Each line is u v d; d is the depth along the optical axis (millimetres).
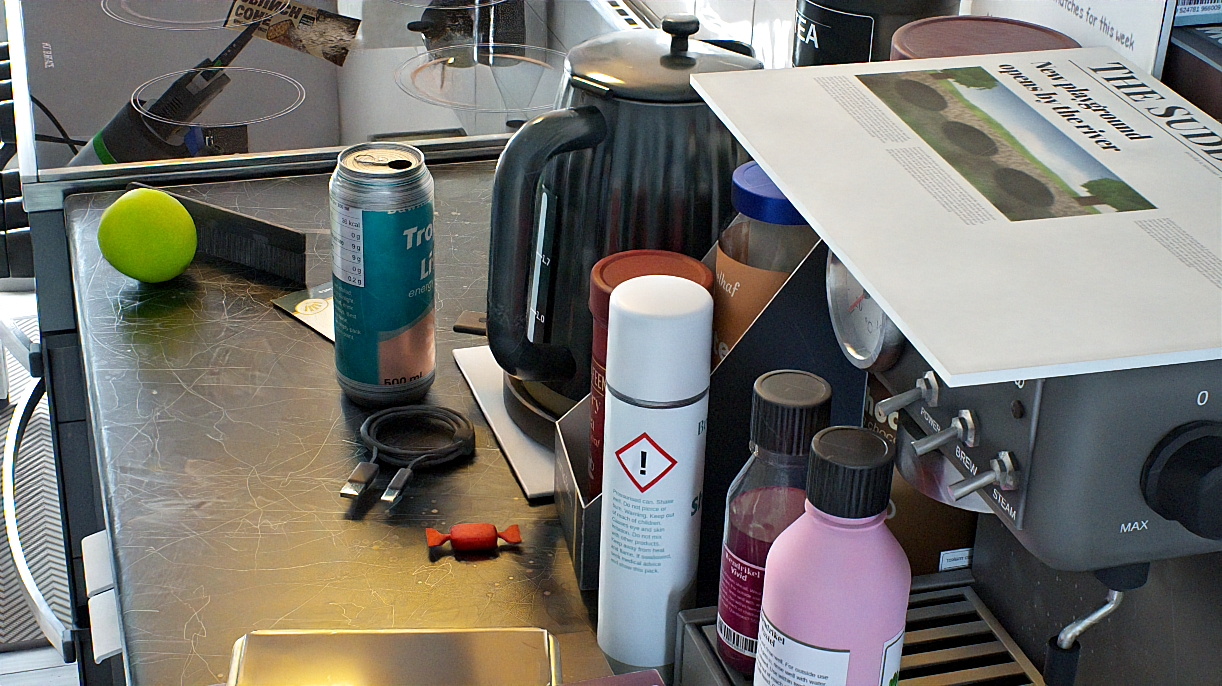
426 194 1244
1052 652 801
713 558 1127
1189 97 999
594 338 1107
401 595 1113
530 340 1253
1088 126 855
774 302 1058
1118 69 921
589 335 1213
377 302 1258
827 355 1079
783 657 867
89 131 1686
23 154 1633
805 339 1072
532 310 1246
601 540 1021
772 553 869
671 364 951
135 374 1334
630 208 1171
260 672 934
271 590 1113
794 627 857
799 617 853
